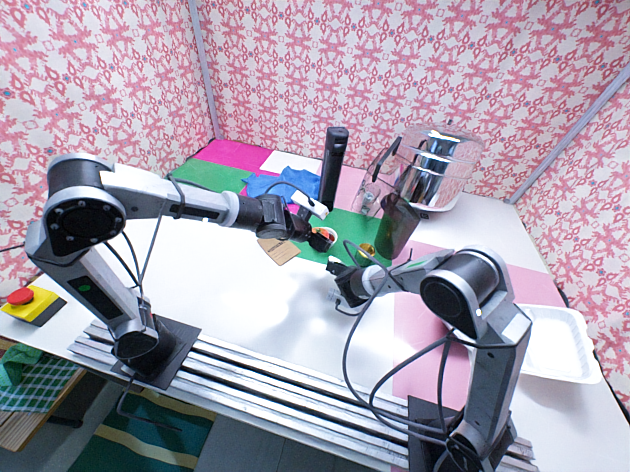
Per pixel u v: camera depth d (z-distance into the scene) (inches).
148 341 16.52
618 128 29.33
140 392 44.24
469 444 13.12
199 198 13.05
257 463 39.46
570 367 21.37
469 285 10.32
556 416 21.46
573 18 27.93
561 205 34.33
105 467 37.40
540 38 29.73
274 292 27.18
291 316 25.44
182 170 41.49
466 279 10.47
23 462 37.05
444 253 12.46
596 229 28.97
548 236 35.17
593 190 30.68
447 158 31.29
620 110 29.73
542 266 34.04
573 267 30.48
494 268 11.25
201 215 13.39
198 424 41.93
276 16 34.59
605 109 31.39
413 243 34.71
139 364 17.80
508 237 37.65
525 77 32.39
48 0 21.52
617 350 24.10
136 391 42.73
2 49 19.54
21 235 24.04
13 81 20.48
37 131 22.91
